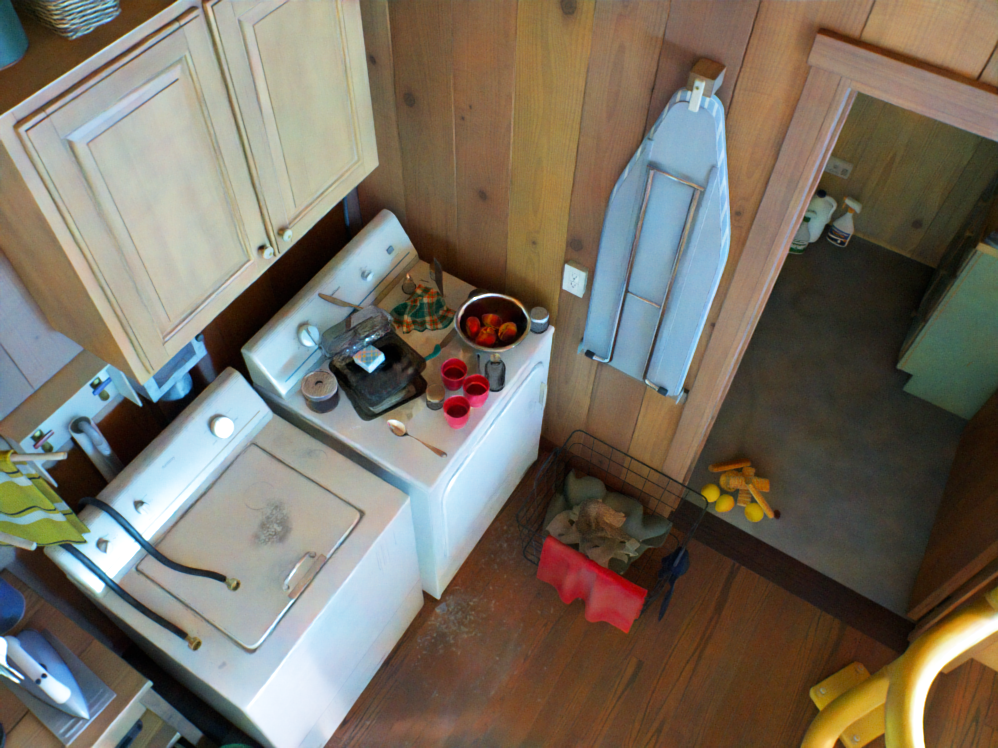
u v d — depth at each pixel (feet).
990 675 9.970
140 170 5.417
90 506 7.221
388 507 7.817
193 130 5.654
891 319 13.074
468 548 10.380
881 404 12.160
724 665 9.987
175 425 7.699
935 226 13.179
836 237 13.856
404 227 9.729
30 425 6.727
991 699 9.811
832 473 11.496
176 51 5.226
